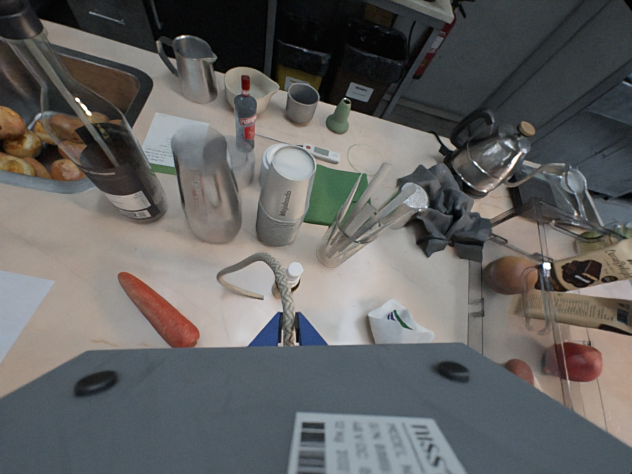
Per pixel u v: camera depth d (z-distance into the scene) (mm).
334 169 568
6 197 390
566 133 1891
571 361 464
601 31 1590
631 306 431
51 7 1807
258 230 450
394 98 1647
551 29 1885
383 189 591
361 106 1754
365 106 1751
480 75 2206
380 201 574
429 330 448
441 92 2366
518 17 1834
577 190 779
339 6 1794
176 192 461
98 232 402
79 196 417
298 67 1518
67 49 522
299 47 1423
